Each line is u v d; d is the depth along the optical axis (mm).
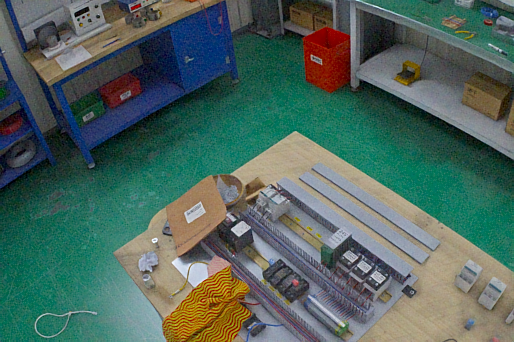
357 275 1294
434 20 2543
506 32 2362
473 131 2697
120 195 2933
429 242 1402
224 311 1260
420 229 1445
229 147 3146
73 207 2905
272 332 1259
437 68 3248
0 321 2278
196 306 1337
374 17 3550
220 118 3401
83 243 2665
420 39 3493
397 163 2840
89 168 3173
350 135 3088
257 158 1805
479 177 2659
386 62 3366
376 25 3625
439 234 1429
